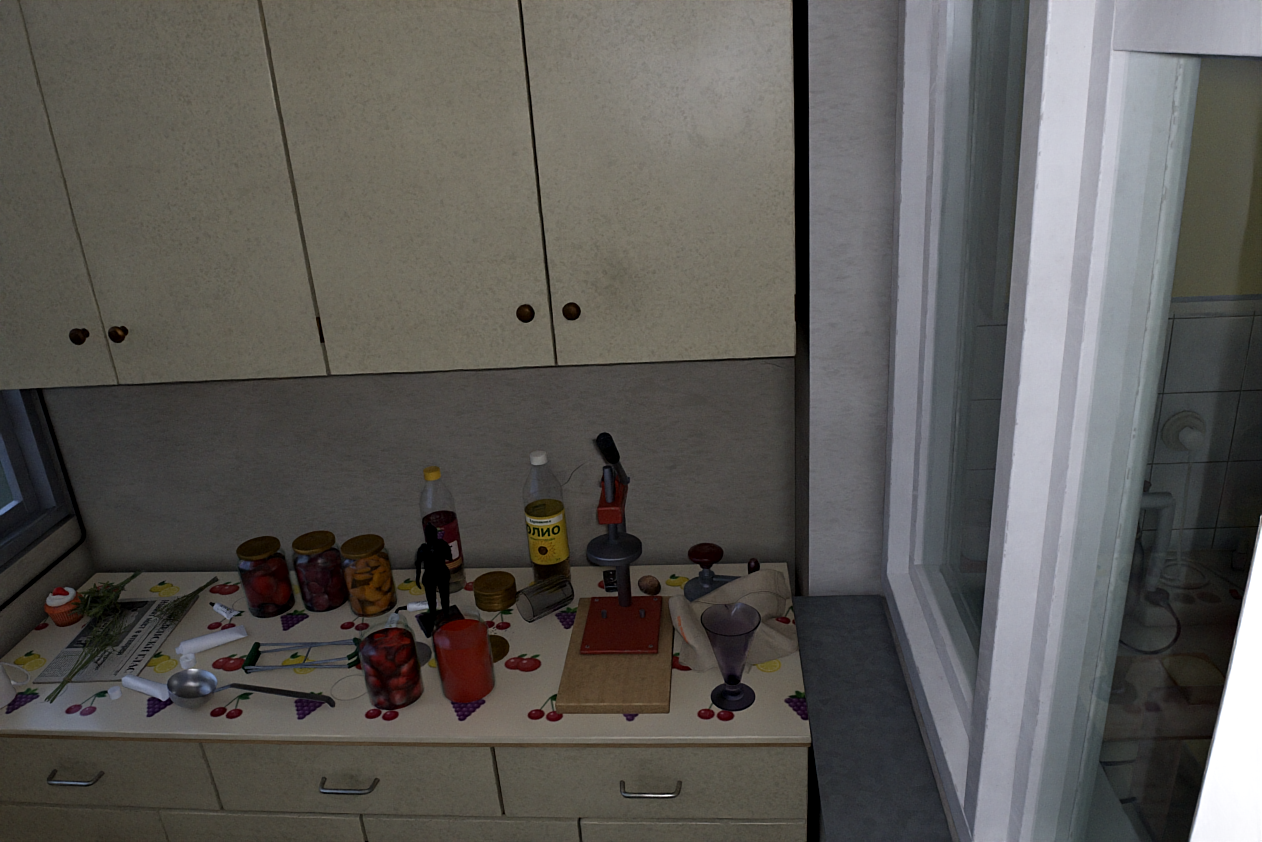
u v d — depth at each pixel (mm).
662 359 1522
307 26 1370
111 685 1709
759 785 1534
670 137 1390
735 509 1948
